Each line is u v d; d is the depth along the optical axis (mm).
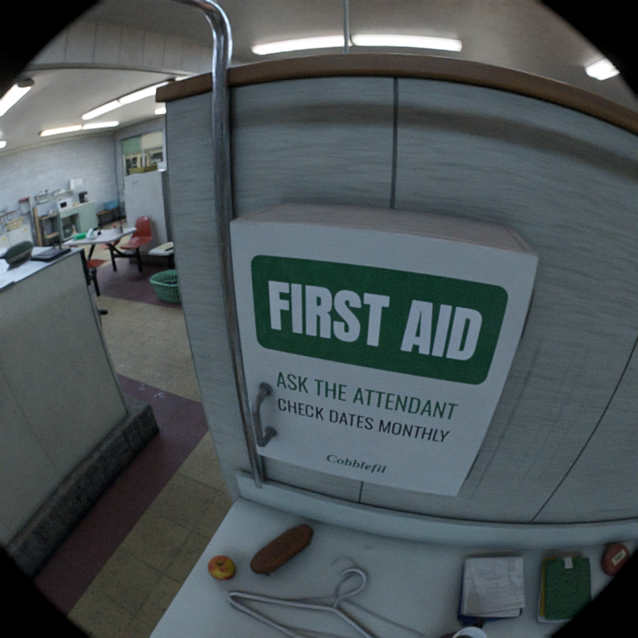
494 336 304
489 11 1634
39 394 1218
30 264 1246
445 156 356
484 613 454
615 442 428
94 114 4538
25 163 5599
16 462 1038
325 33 2813
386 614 508
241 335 399
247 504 772
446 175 367
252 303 374
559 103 268
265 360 405
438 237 286
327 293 341
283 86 370
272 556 607
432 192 382
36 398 1199
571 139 287
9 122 2952
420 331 328
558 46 1799
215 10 290
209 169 454
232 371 616
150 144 8183
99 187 8414
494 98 301
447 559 615
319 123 383
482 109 314
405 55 302
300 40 2987
